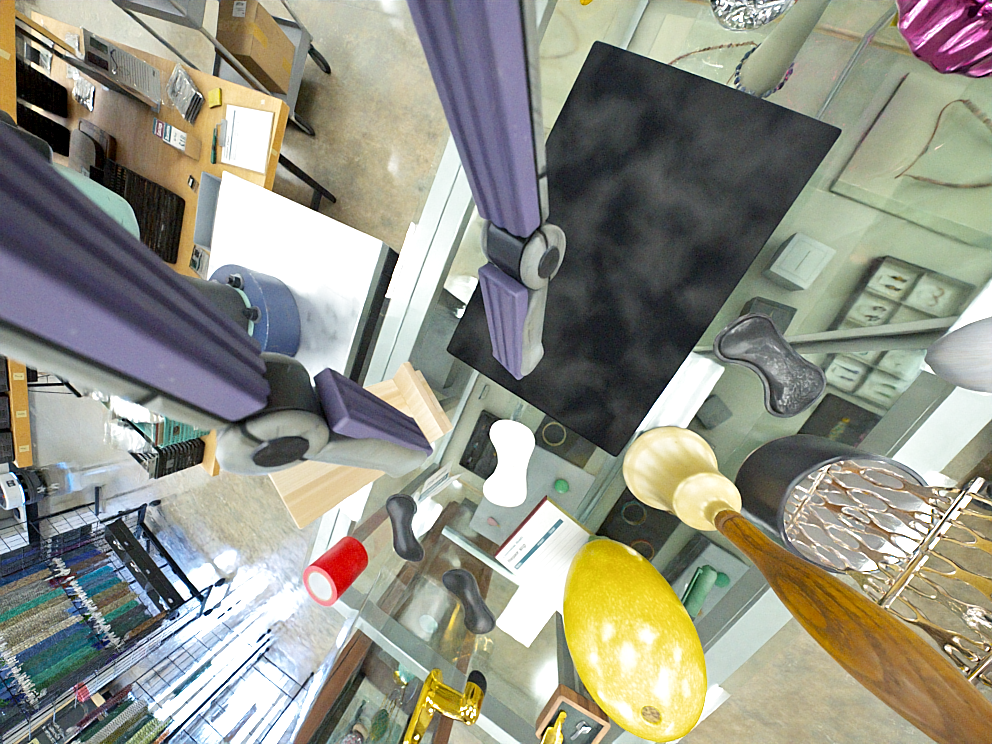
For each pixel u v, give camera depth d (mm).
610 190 174
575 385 197
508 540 232
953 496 820
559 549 218
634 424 190
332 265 320
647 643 104
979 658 90
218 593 2141
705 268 165
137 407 942
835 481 139
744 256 159
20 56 1914
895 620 64
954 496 819
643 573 131
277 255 343
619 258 178
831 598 73
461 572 256
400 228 1230
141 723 1439
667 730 95
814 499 142
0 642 1396
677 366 178
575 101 172
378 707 1765
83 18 1669
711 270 165
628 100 164
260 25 971
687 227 165
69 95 1039
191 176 892
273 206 334
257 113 777
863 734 981
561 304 192
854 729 988
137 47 1560
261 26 975
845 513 139
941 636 99
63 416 2543
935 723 51
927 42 123
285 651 1982
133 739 1379
